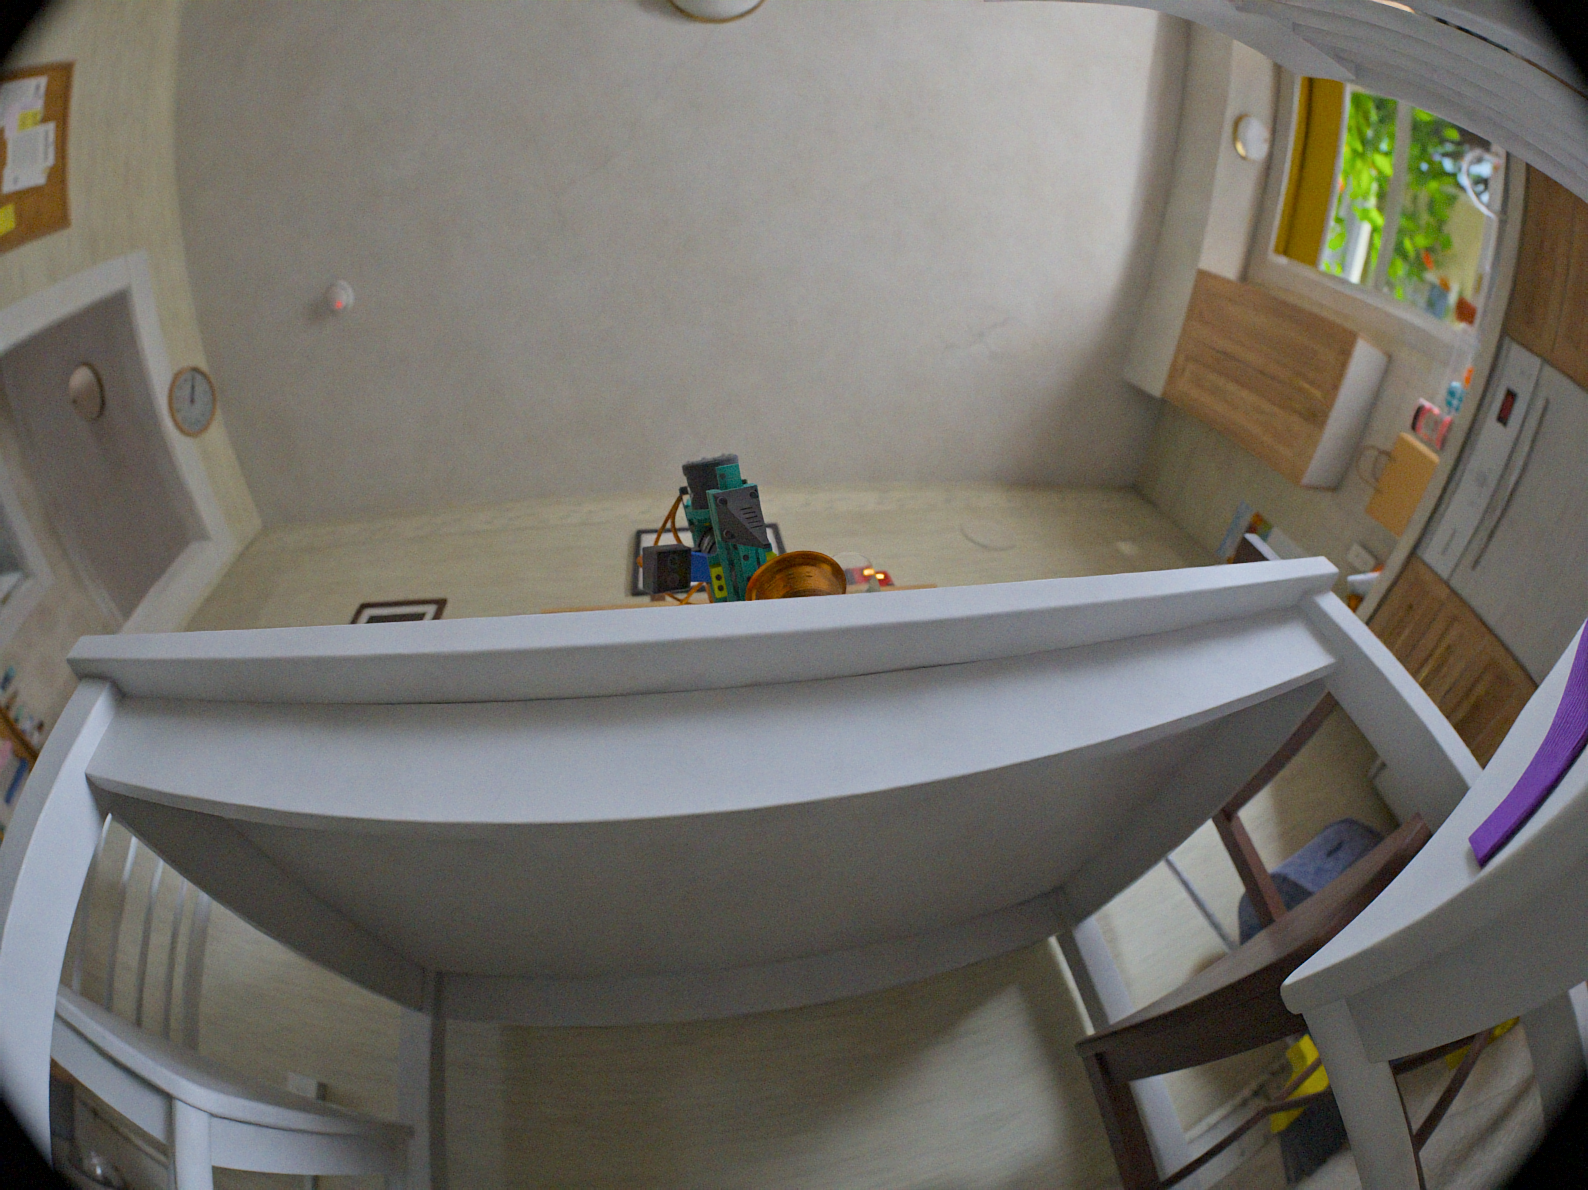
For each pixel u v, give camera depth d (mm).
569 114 1205
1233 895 866
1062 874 781
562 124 1220
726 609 306
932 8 1122
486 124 1154
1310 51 160
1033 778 483
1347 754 1147
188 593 1242
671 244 1537
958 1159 532
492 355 1625
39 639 1020
